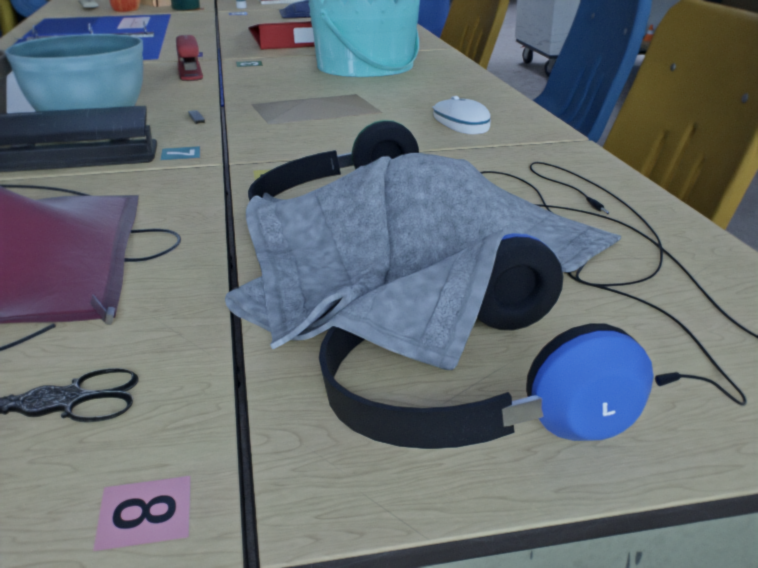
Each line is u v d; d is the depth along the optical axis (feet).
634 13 5.369
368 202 2.090
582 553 1.510
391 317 1.652
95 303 1.865
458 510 1.289
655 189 2.619
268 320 1.828
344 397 1.436
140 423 1.502
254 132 3.246
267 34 4.811
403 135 2.554
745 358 1.692
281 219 2.180
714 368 1.658
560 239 2.212
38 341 1.773
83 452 1.426
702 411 1.525
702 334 1.782
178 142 3.127
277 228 2.175
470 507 1.295
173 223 2.383
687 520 1.320
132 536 1.240
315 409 1.538
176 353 1.725
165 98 3.767
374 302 1.672
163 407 1.547
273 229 2.175
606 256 2.155
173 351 1.732
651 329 1.804
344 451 1.424
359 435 1.465
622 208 2.469
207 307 1.910
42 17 6.083
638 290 1.975
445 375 1.641
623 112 4.817
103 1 6.874
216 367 1.674
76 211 2.210
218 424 1.498
